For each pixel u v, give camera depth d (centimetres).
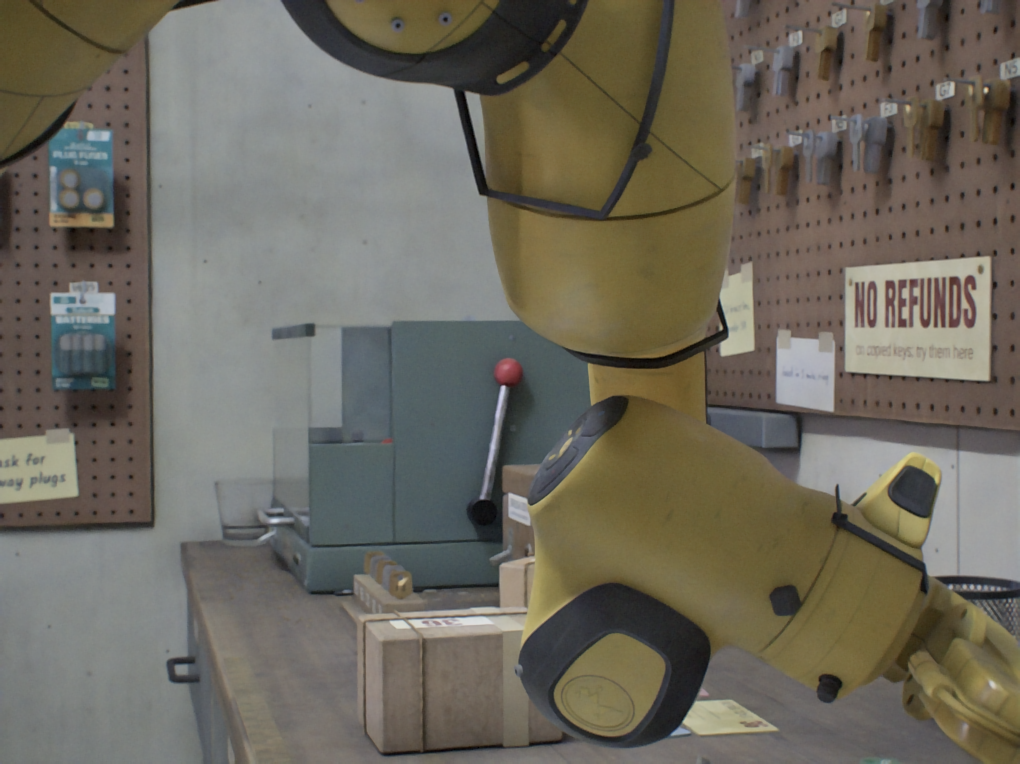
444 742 108.8
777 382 169.8
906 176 141.8
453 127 242.6
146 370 230.8
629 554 74.9
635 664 76.4
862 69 150.0
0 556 228.0
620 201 65.1
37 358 227.2
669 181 65.2
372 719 110.7
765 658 76.7
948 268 134.2
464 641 109.0
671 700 77.3
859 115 143.1
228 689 130.4
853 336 151.6
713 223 67.6
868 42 143.7
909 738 112.1
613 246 66.1
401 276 241.1
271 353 236.6
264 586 186.7
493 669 109.5
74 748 230.9
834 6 155.7
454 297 243.1
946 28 134.8
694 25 63.6
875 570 74.4
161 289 232.7
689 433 75.5
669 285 67.5
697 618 76.1
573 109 63.7
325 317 238.5
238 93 234.9
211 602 175.0
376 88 239.7
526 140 65.3
